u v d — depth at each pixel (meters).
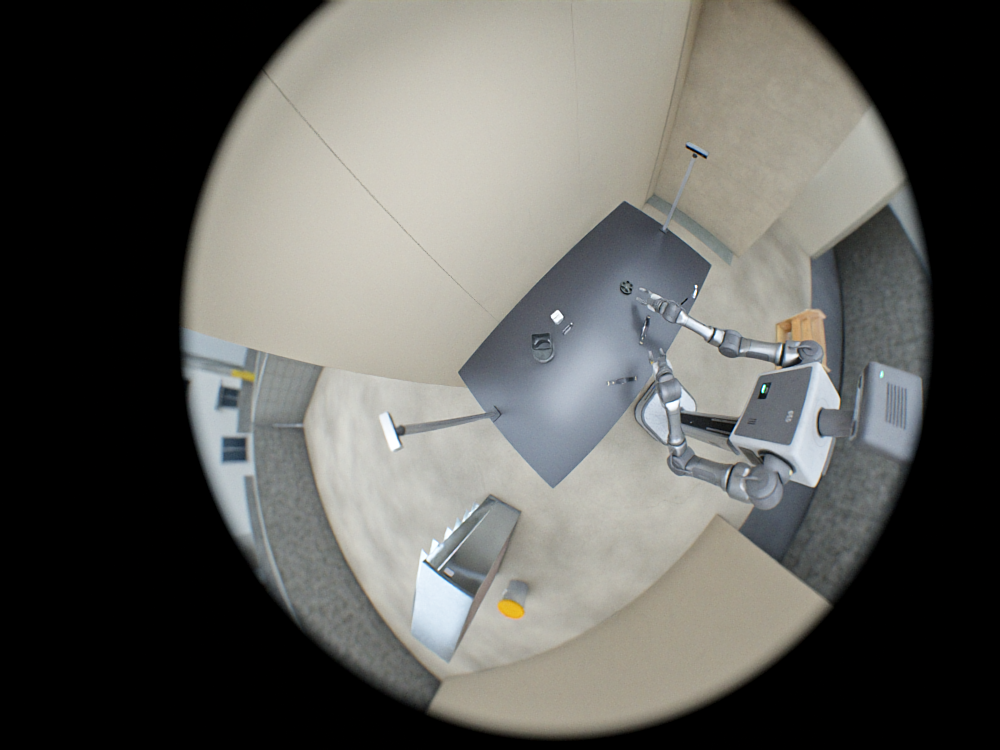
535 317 1.043
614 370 0.912
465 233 0.661
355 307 0.422
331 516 1.213
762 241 1.812
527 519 1.291
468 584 0.481
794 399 0.258
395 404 1.761
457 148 0.409
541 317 1.039
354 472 1.502
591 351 0.954
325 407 1.892
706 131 1.067
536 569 1.091
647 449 1.379
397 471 1.502
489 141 0.466
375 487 1.433
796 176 0.641
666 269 1.037
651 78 0.623
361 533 1.172
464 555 0.654
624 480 1.322
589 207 1.239
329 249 0.271
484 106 0.361
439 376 1.058
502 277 1.028
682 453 0.523
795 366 0.305
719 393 1.402
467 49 0.200
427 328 0.779
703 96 0.816
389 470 1.508
